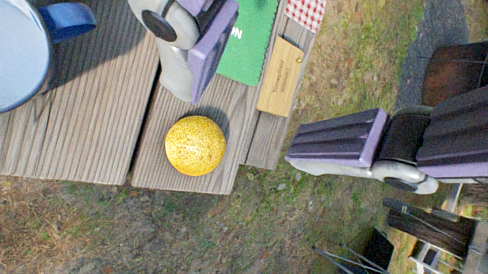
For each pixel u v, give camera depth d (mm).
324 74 1546
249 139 731
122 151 243
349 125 61
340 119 65
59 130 209
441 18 2479
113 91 228
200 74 50
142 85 242
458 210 4743
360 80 1808
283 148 1454
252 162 756
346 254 2240
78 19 149
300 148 77
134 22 227
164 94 256
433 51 2514
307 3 760
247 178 1332
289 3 718
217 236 1287
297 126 1493
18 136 195
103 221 935
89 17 155
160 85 254
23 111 193
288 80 710
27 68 188
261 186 1406
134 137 247
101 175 236
